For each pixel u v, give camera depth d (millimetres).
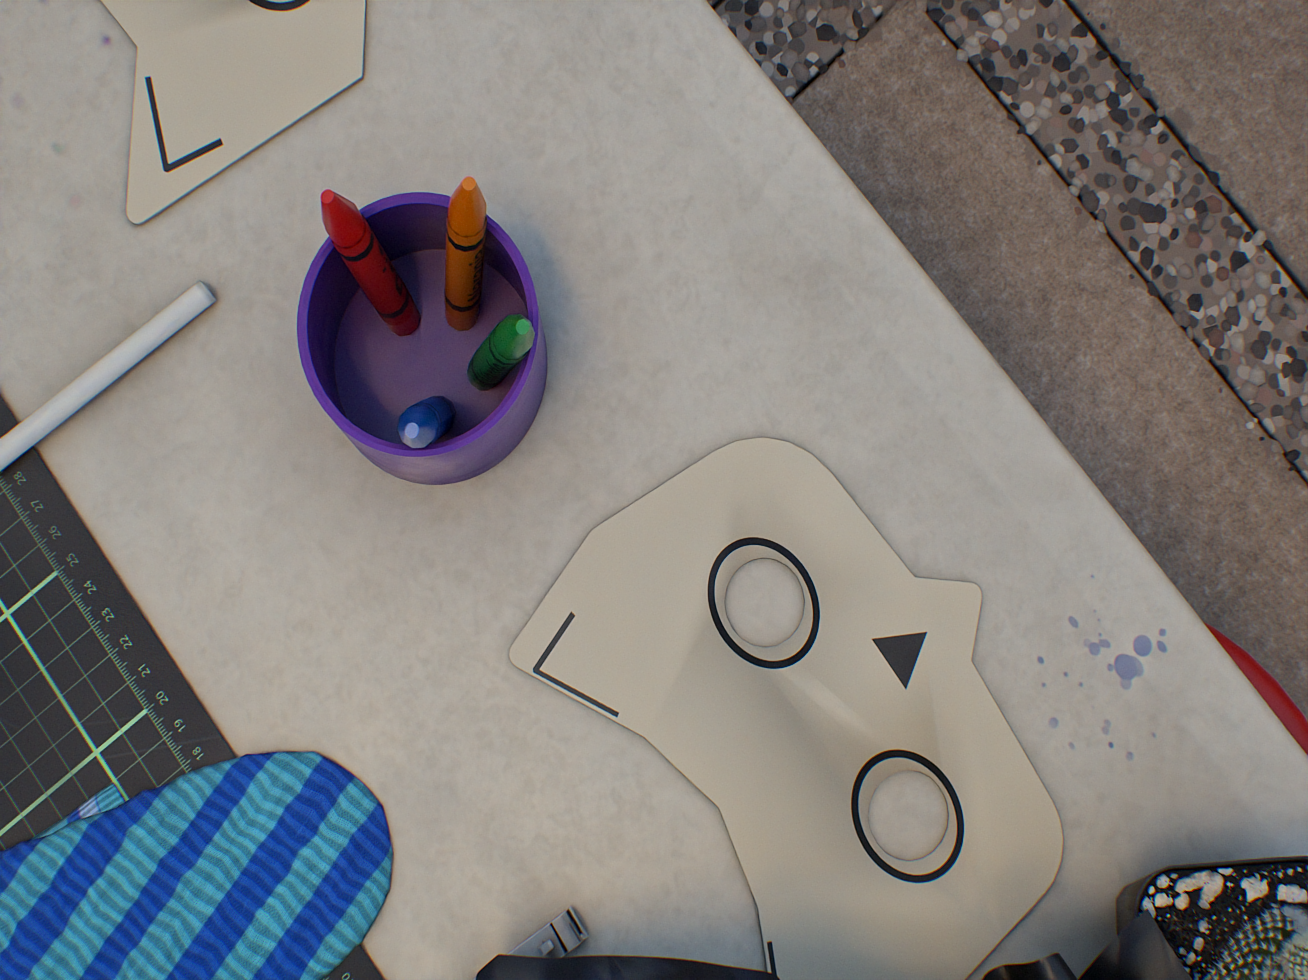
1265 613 1229
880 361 678
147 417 676
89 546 668
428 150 687
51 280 682
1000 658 667
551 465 674
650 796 662
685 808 661
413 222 644
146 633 665
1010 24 1274
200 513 673
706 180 686
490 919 657
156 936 645
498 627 668
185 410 677
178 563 671
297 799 655
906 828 660
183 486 674
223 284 682
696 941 656
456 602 669
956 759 660
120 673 663
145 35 689
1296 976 574
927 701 663
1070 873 659
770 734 661
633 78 690
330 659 667
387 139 687
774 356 679
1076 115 1267
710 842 660
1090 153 1264
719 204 685
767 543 669
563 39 692
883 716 662
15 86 690
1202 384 1246
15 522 669
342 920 650
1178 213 1260
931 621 666
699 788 659
